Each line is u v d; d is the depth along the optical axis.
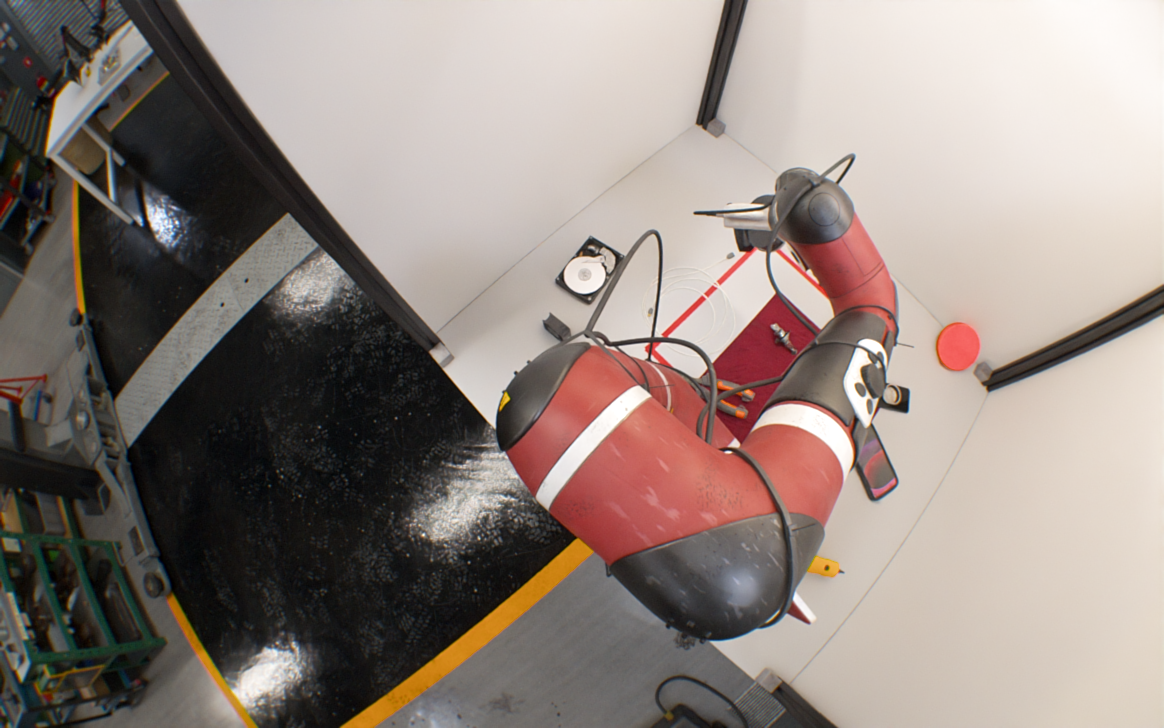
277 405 1.749
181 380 1.764
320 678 1.378
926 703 0.479
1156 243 0.459
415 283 0.892
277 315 1.884
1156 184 0.408
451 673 1.431
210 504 1.586
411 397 1.778
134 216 2.106
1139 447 0.413
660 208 1.213
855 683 0.665
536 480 0.283
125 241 2.043
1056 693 0.284
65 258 2.021
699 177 1.250
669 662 1.465
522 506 1.654
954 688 0.456
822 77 0.917
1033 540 0.544
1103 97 0.424
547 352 0.336
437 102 0.609
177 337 1.819
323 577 1.527
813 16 0.812
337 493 1.642
